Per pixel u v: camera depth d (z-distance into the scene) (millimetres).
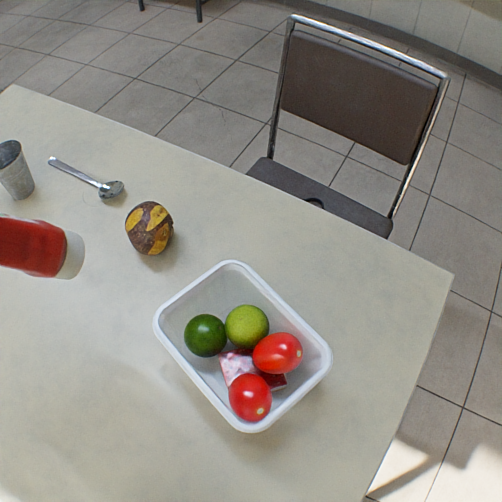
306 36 842
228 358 533
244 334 505
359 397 533
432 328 584
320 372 451
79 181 729
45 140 791
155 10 2559
